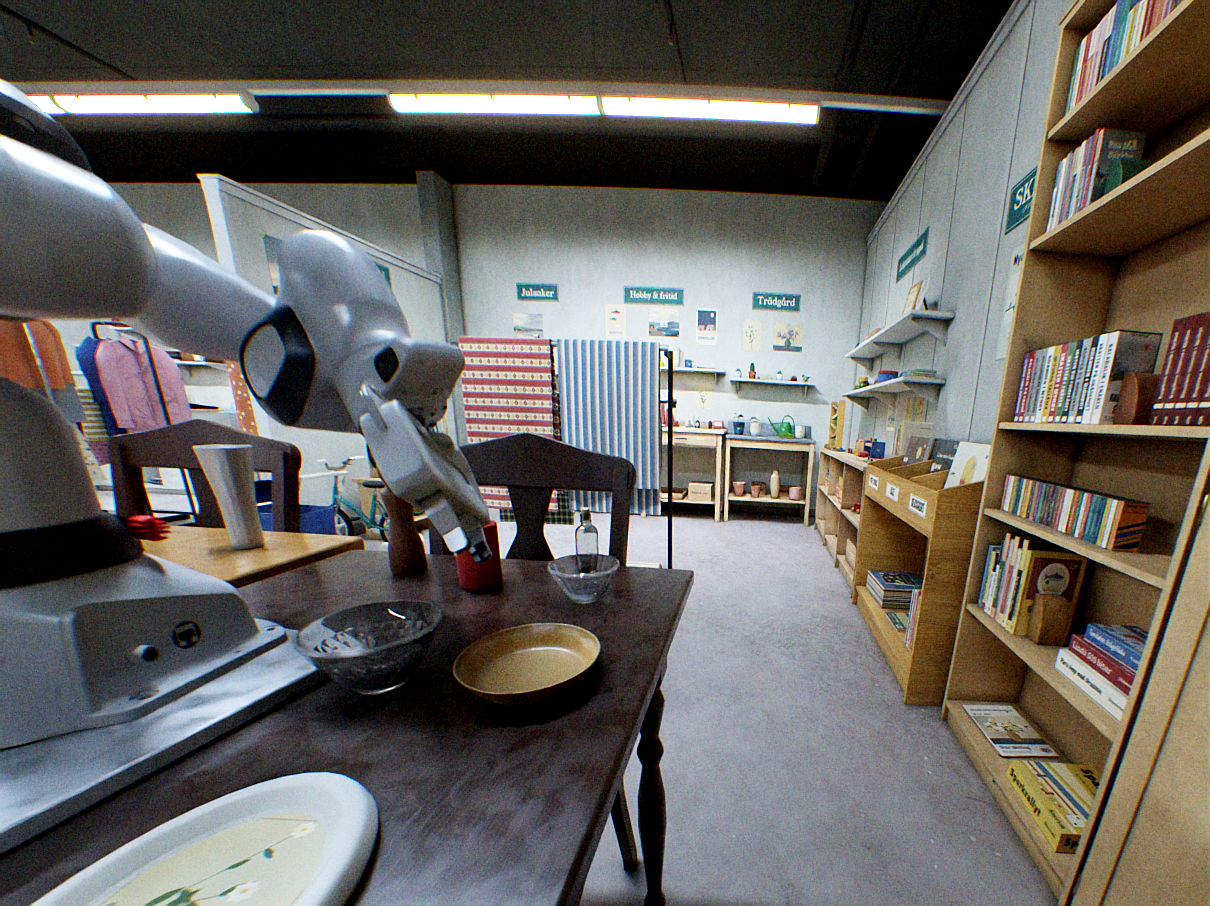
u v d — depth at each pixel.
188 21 3.183
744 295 4.908
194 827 0.263
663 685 1.952
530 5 3.034
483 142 4.546
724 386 5.183
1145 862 0.839
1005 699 1.780
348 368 0.404
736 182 4.603
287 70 3.676
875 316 4.336
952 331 2.584
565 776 0.349
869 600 2.678
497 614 0.615
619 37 3.287
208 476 0.728
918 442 2.491
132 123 4.075
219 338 0.497
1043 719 1.623
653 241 4.779
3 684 0.305
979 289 2.271
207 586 0.419
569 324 5.033
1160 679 0.826
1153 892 0.817
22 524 0.304
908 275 3.394
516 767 0.354
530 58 3.518
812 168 4.548
